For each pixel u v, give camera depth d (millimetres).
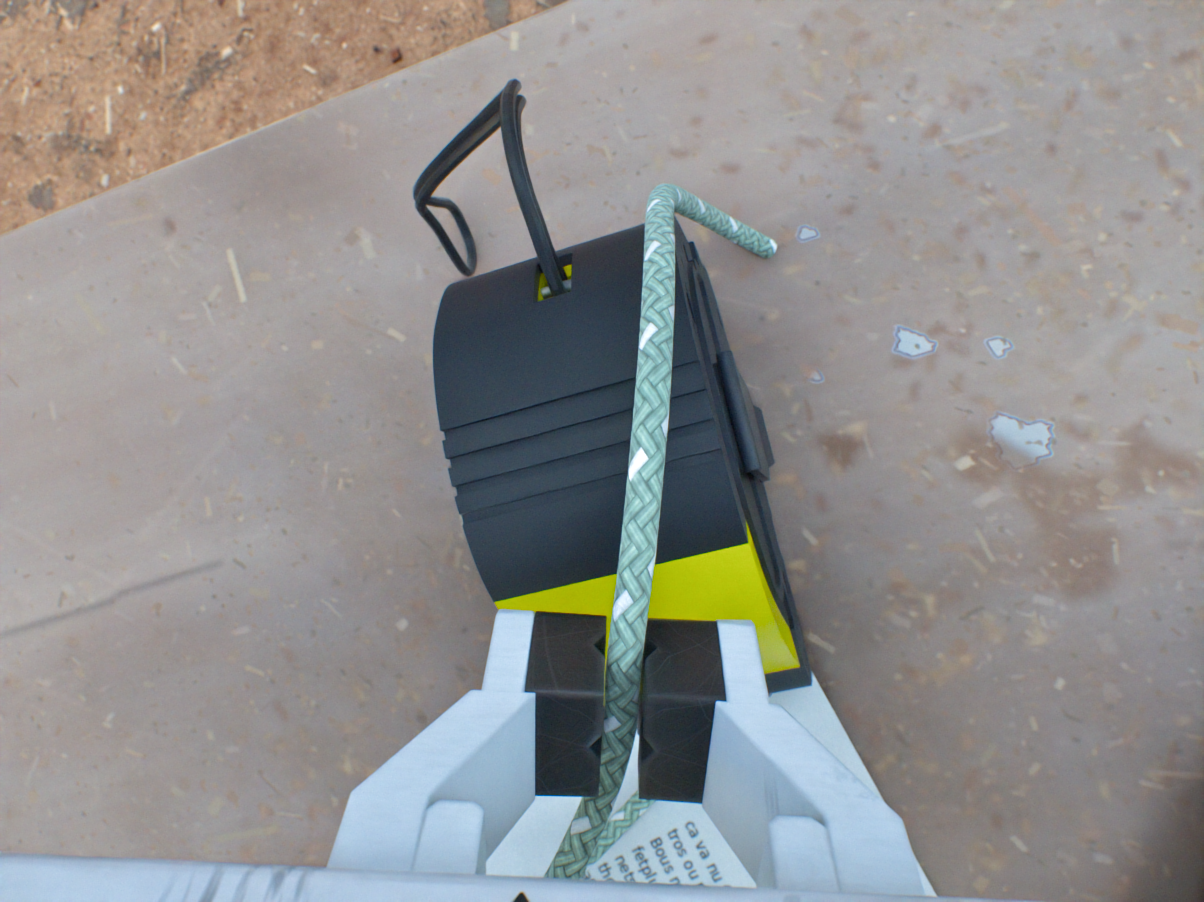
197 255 254
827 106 218
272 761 240
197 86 1194
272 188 250
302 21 1165
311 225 246
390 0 1139
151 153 1204
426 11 1127
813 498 213
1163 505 197
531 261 164
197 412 251
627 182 227
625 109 229
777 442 216
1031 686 201
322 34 1158
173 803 246
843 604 210
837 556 211
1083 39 206
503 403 145
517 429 144
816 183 217
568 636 118
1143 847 194
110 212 261
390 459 237
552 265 153
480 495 145
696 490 139
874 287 213
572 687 110
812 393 215
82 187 1225
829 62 218
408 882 78
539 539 144
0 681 260
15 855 79
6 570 262
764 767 102
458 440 146
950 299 209
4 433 264
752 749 104
